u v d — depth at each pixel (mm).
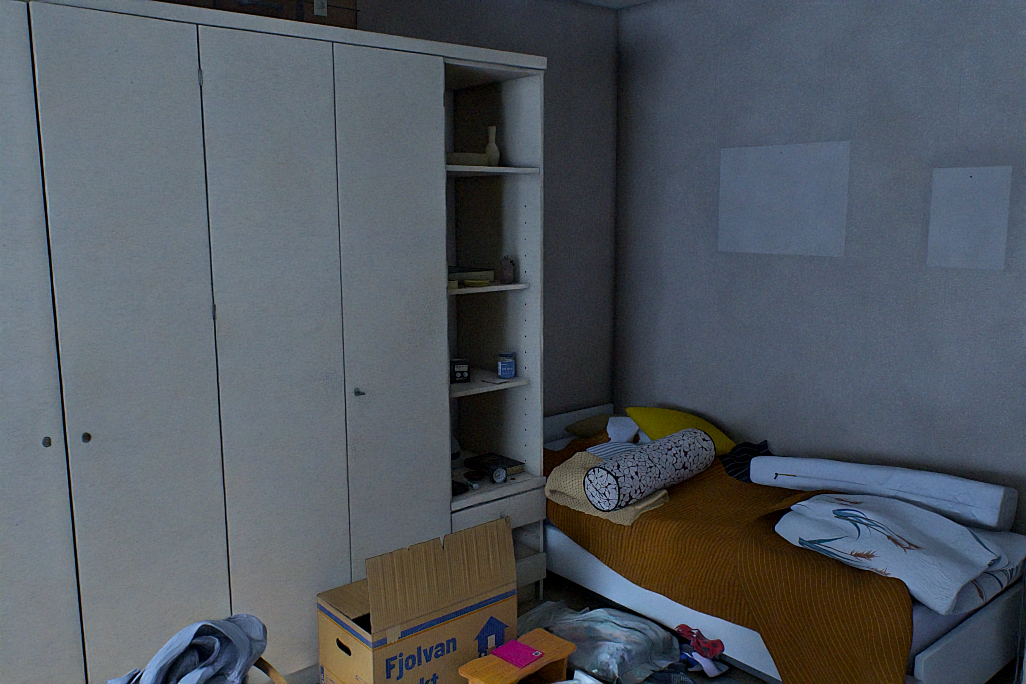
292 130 2562
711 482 3474
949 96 3052
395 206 2821
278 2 2573
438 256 2955
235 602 2618
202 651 1344
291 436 2675
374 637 2467
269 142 2520
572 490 3254
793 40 3496
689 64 3905
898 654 2332
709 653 2826
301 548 2743
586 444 3885
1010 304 2967
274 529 2674
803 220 3543
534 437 3419
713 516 3091
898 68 3181
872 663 2362
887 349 3323
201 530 2518
